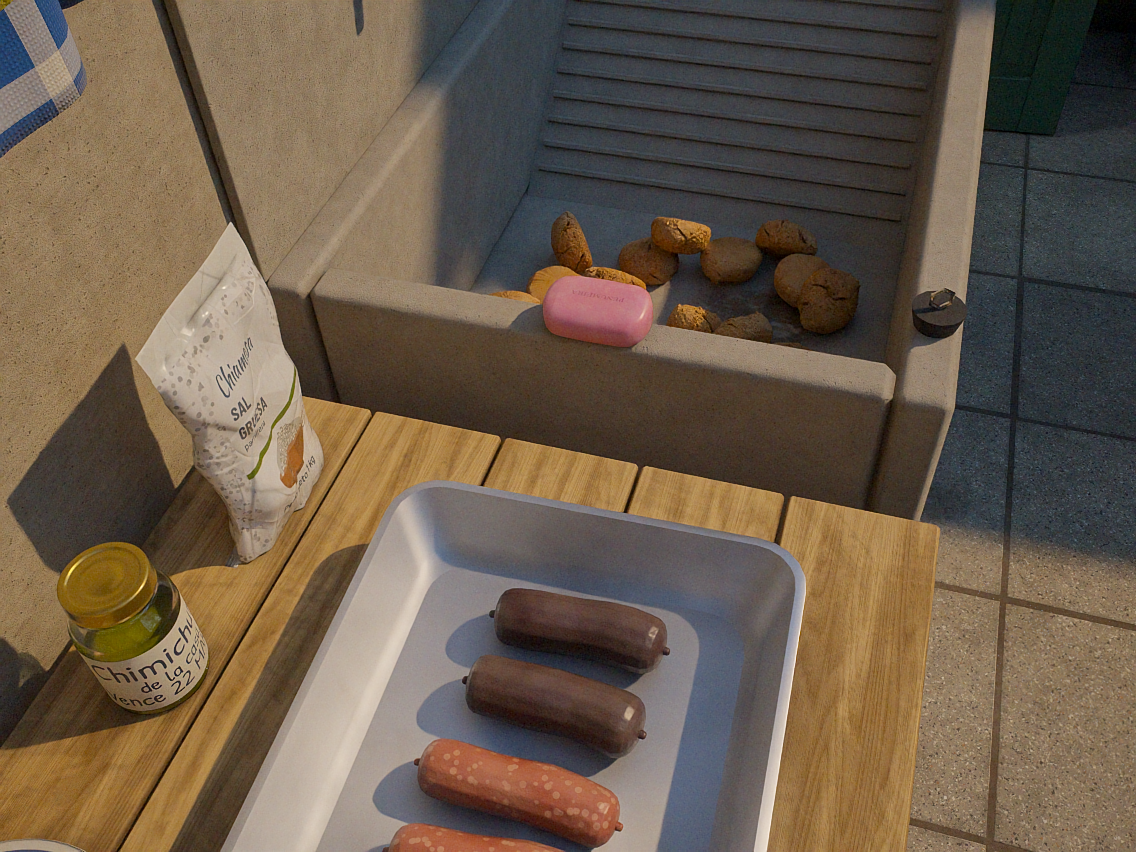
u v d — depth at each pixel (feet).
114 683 2.272
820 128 4.513
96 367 2.502
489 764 2.152
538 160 4.798
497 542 2.593
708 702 2.344
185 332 2.262
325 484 2.817
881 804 2.182
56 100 1.046
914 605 2.492
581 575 2.565
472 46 3.940
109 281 2.488
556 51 4.807
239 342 2.373
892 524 2.649
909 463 2.809
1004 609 5.529
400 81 3.624
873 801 2.186
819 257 4.241
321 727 2.236
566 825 2.083
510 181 4.554
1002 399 6.503
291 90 2.988
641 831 2.161
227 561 2.658
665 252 4.311
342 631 2.313
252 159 2.869
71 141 2.288
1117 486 6.025
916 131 4.445
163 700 2.341
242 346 2.385
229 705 2.393
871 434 2.778
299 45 2.983
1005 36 7.860
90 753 2.329
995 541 5.810
